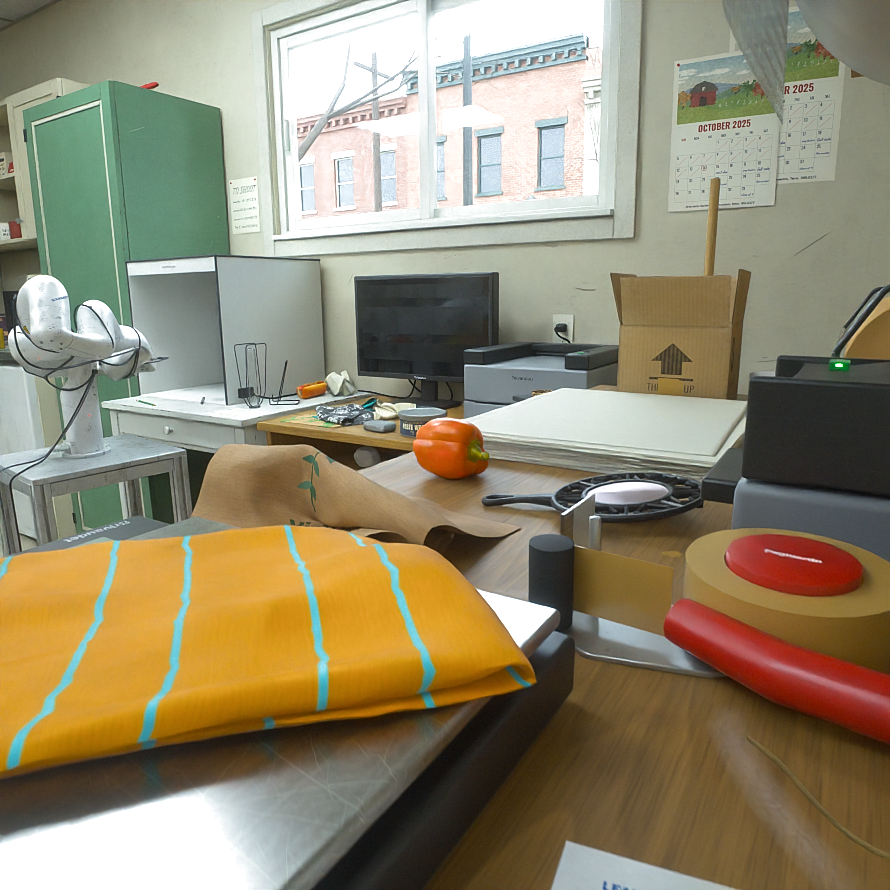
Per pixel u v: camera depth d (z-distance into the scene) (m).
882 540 0.443
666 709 0.357
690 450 0.810
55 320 1.472
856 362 0.590
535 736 0.319
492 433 0.927
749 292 1.789
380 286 2.235
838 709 0.302
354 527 0.639
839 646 0.340
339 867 0.210
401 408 2.077
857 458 0.442
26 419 2.835
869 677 0.302
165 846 0.196
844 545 0.421
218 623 0.303
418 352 2.205
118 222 2.396
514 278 2.153
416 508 0.548
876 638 0.342
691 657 0.399
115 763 0.233
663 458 0.788
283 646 0.293
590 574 0.435
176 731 0.230
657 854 0.263
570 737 0.336
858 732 0.303
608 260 1.978
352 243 2.457
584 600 0.442
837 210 1.641
